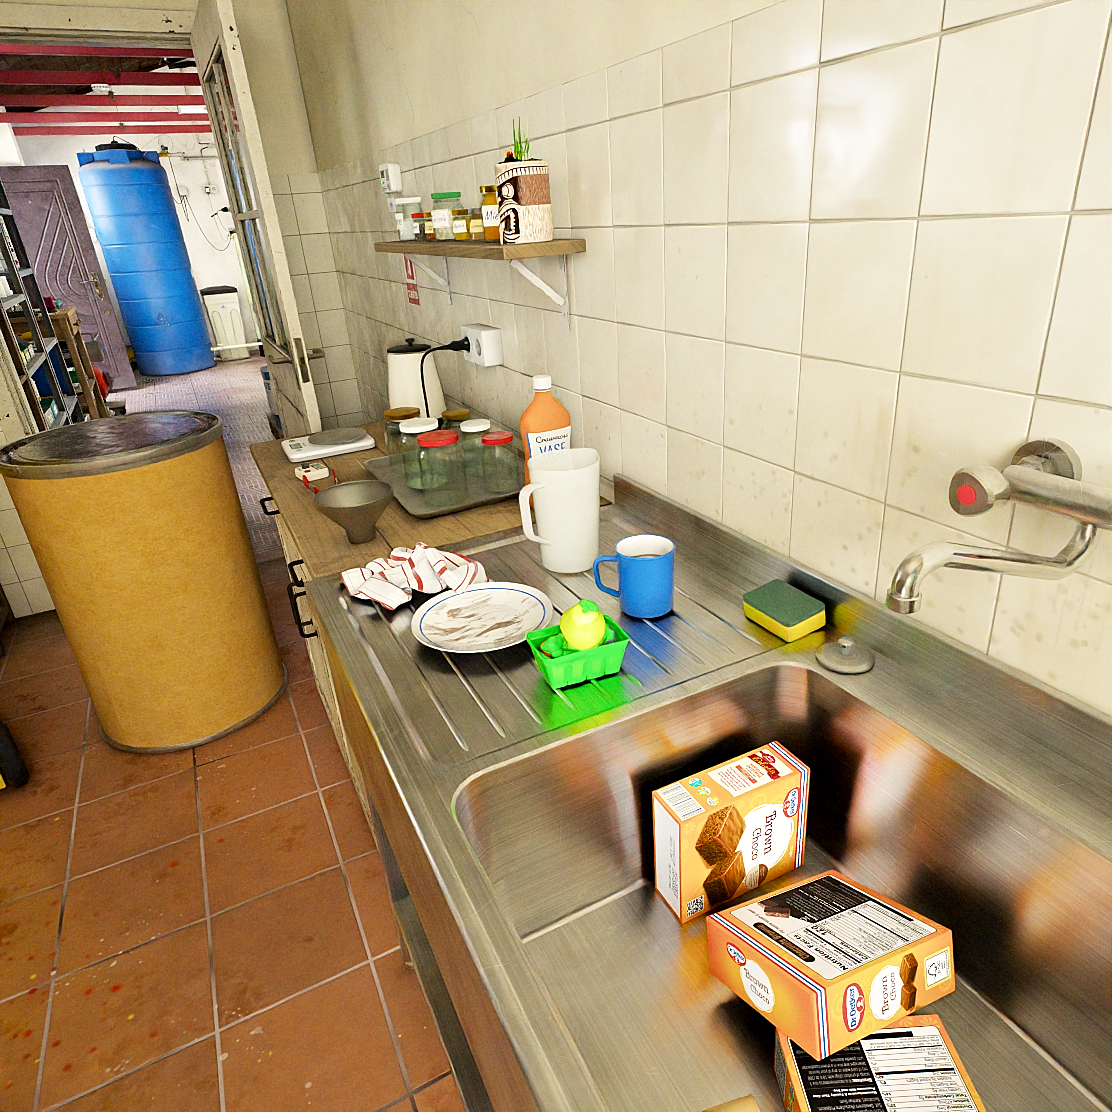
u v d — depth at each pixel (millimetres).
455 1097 1366
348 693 1013
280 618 3069
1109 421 662
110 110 8428
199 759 2285
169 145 8755
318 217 3229
